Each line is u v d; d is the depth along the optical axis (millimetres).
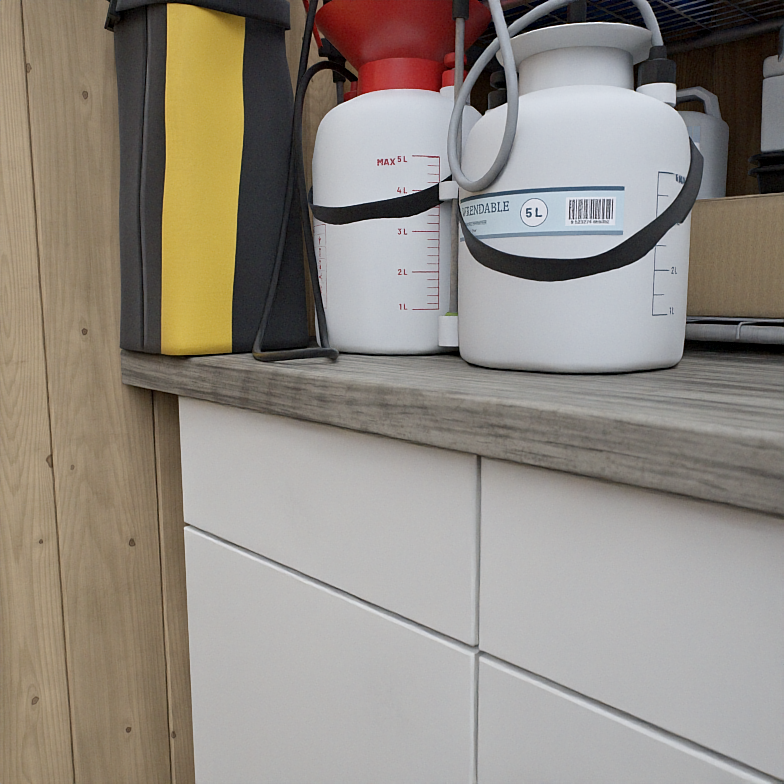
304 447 676
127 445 896
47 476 833
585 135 572
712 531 418
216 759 852
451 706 577
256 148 786
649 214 584
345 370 643
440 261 749
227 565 792
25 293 799
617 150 571
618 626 466
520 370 630
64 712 873
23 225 791
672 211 593
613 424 431
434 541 572
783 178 831
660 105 593
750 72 981
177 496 950
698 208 750
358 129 740
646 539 447
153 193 762
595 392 508
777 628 398
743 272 725
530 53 631
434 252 746
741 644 413
